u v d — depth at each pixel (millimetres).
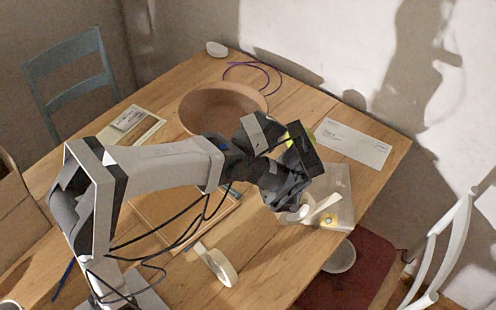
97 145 461
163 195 962
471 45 833
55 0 1476
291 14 1170
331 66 1192
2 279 775
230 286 773
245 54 1424
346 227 894
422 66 972
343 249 1121
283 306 781
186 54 1672
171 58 1771
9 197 729
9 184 715
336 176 988
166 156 517
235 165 603
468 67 873
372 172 1032
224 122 1142
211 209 938
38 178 996
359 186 1000
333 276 1093
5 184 704
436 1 831
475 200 1086
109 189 421
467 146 1007
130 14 1784
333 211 914
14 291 758
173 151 532
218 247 878
